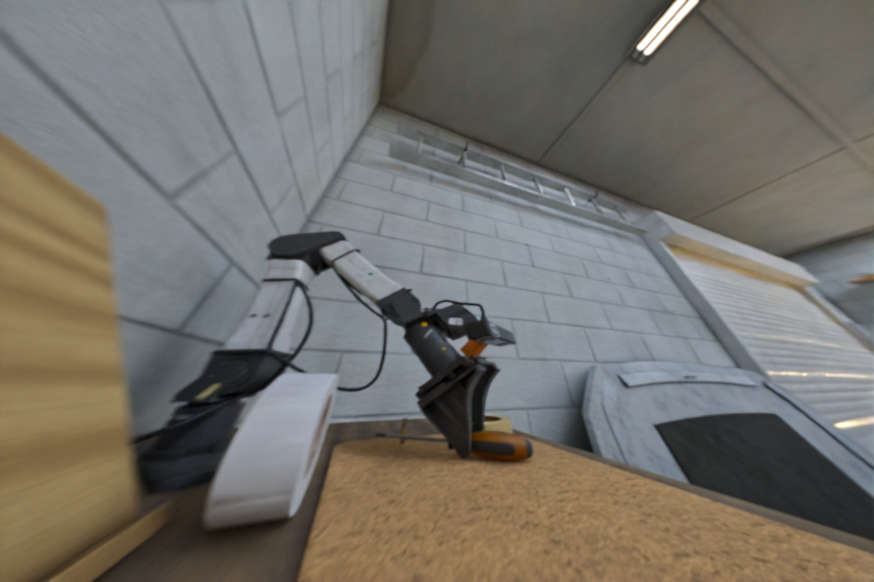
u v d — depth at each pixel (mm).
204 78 322
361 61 1012
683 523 137
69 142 210
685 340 1299
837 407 1367
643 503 160
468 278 969
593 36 1337
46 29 183
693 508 154
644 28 1306
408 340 344
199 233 382
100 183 239
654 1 1213
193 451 235
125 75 237
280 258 380
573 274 1276
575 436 734
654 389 890
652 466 620
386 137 1415
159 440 231
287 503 129
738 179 2281
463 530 130
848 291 3109
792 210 2691
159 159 290
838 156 2043
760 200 2544
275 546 120
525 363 825
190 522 140
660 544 120
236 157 420
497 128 1829
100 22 211
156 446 228
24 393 102
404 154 1207
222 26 330
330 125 837
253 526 136
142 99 257
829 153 2016
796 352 1655
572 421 760
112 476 120
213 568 106
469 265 1017
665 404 849
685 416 838
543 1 1215
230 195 428
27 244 130
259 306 334
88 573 88
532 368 824
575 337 994
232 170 417
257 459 127
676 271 1721
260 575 103
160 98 274
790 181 2301
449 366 279
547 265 1235
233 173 422
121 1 221
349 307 713
